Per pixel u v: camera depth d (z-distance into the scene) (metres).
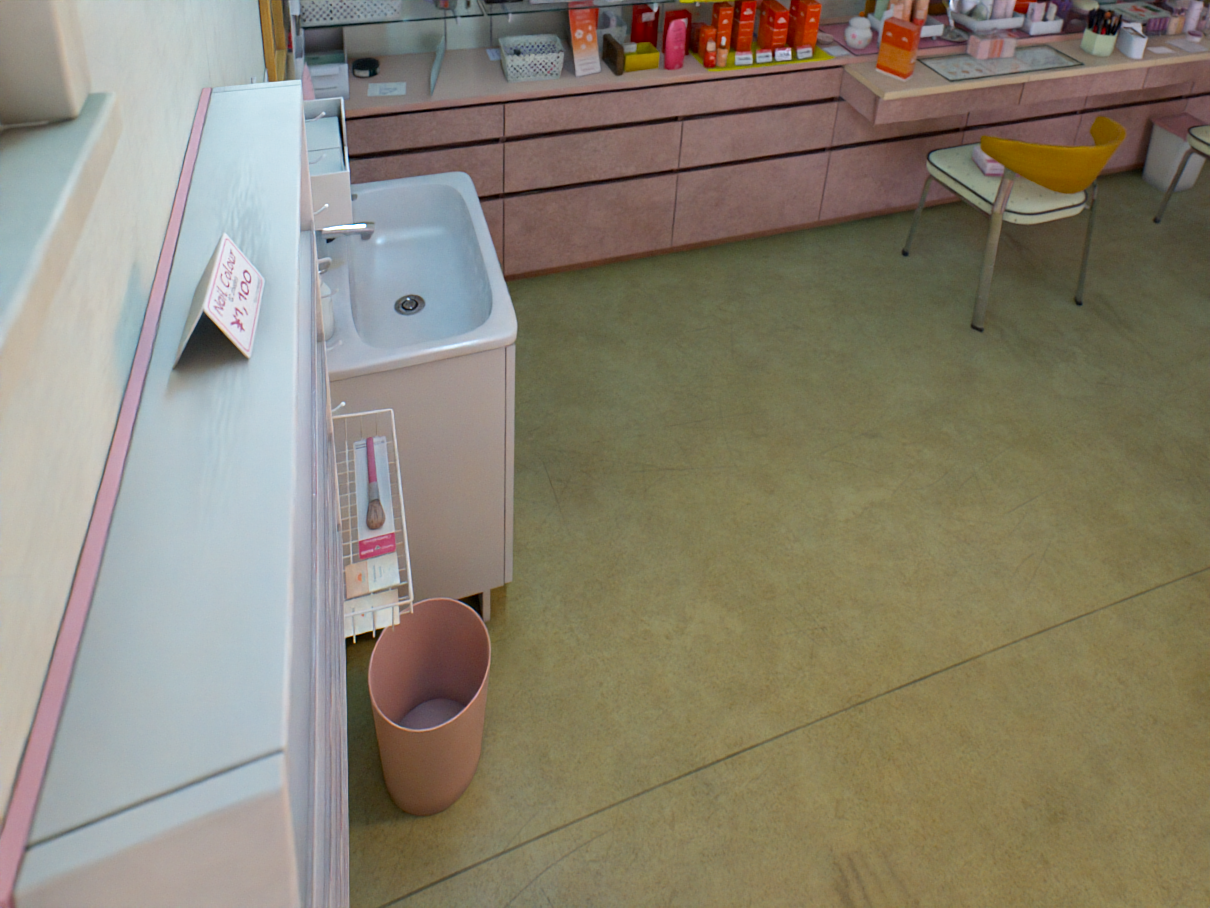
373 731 1.673
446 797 1.553
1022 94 3.104
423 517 1.697
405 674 1.666
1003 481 2.287
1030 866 1.556
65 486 0.362
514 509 2.125
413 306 1.849
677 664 1.814
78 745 0.312
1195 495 2.288
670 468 2.264
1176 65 3.343
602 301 2.863
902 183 3.374
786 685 1.790
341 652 0.889
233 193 0.630
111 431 0.430
